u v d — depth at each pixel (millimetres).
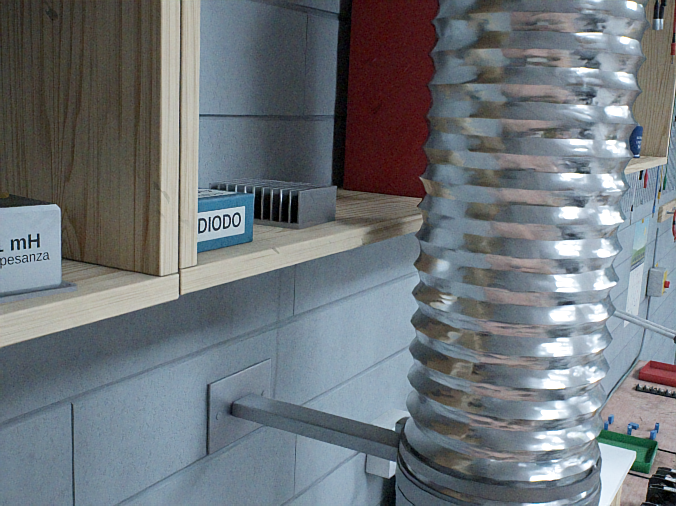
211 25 856
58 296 479
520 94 678
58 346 733
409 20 1017
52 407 739
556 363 716
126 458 830
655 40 2304
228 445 990
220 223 634
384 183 1066
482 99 695
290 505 1133
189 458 920
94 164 556
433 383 764
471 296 723
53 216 476
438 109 737
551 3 662
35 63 571
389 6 1029
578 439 741
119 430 815
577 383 724
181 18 527
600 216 706
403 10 1020
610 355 3085
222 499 988
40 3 561
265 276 1005
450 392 745
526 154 679
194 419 919
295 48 996
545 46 664
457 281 723
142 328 825
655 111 2330
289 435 1105
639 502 2291
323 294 1135
